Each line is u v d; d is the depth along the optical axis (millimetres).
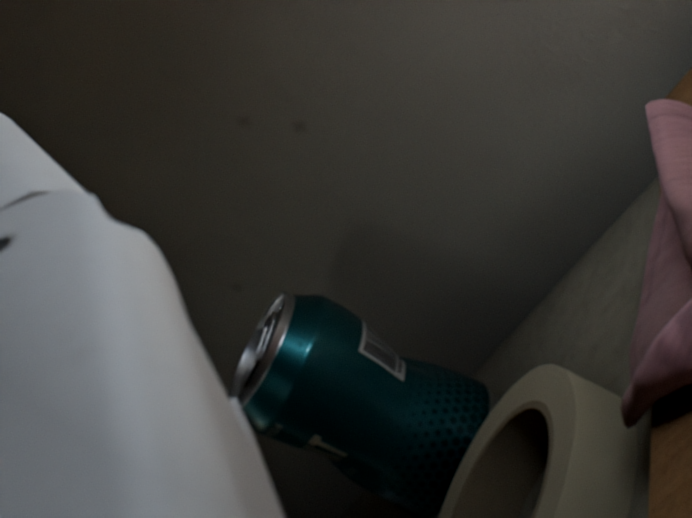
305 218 698
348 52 633
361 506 762
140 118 681
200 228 716
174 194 706
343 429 598
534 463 562
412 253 697
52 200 64
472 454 571
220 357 771
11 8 657
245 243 716
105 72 669
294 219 700
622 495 482
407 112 646
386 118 651
